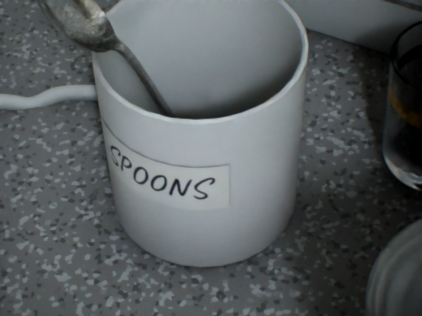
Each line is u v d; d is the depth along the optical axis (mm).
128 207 478
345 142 527
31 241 498
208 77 511
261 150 440
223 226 464
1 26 590
